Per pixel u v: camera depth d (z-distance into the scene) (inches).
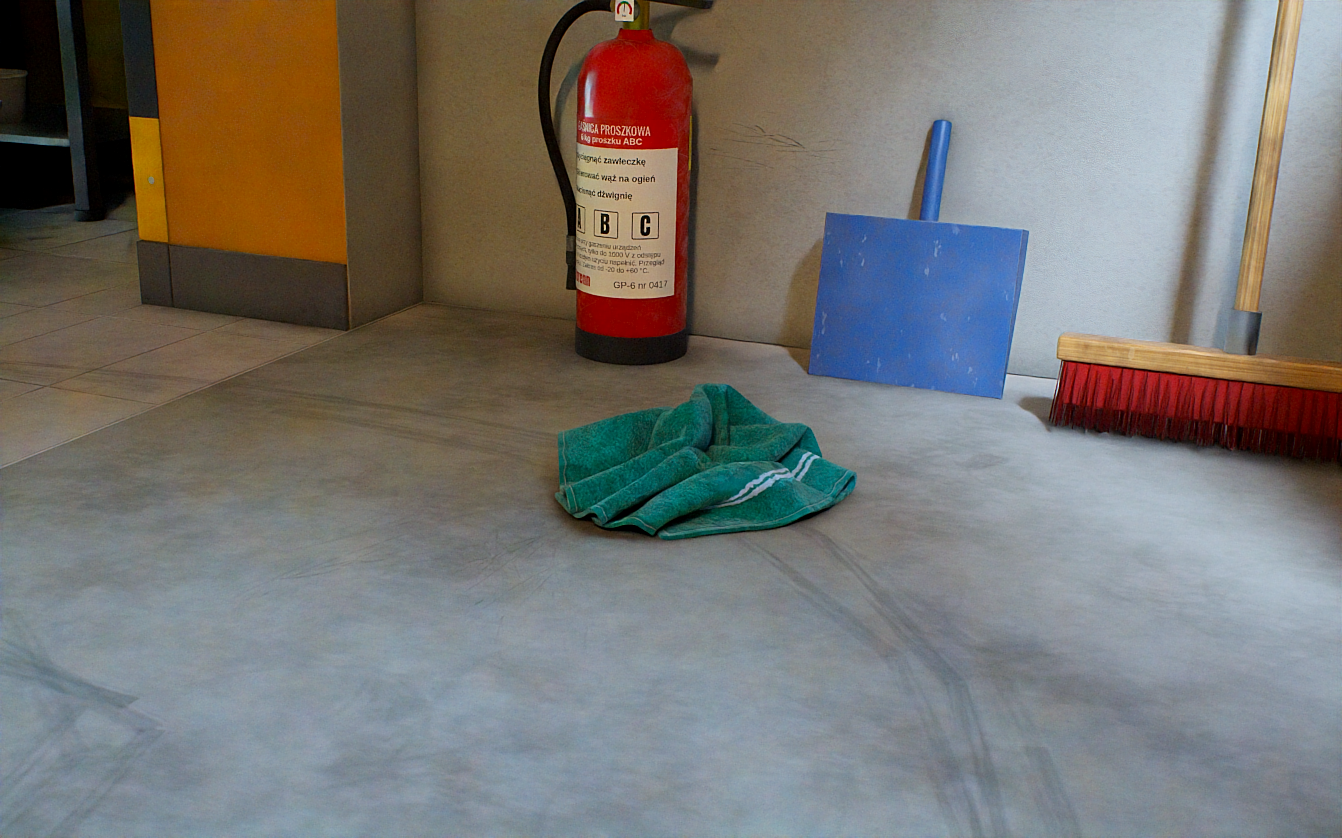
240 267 84.75
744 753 40.49
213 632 46.93
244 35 80.71
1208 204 71.28
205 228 85.36
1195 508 58.99
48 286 92.21
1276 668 45.88
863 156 77.20
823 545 54.65
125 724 41.37
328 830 36.64
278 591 49.95
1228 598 50.80
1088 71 71.75
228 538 54.26
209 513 56.57
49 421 66.79
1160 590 51.34
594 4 75.56
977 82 73.92
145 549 53.15
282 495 58.53
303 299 83.64
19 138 113.60
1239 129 69.84
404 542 54.20
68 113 111.06
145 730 41.08
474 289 88.62
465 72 84.88
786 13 76.72
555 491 59.51
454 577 51.31
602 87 73.64
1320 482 62.16
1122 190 72.65
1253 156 69.92
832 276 75.51
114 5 131.77
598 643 46.68
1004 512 58.19
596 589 50.57
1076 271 74.58
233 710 42.23
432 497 58.62
